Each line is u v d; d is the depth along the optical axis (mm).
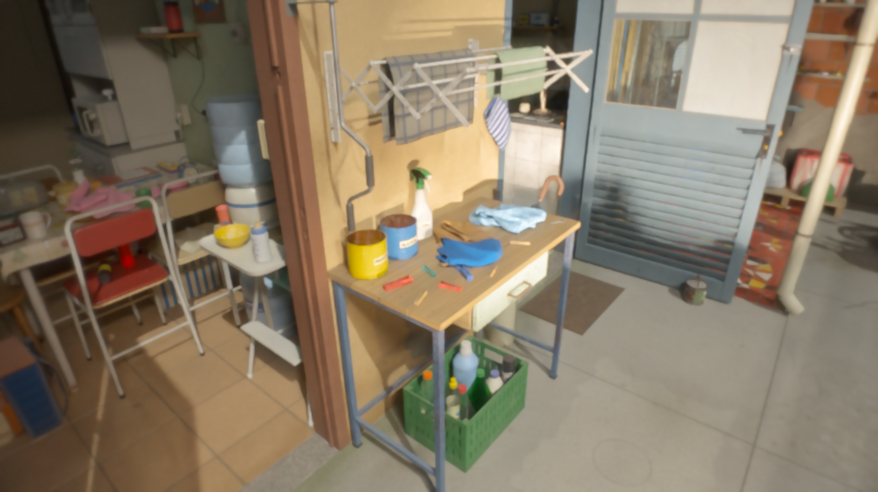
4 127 3919
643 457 1870
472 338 2171
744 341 2514
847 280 3059
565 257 2013
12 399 1854
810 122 4319
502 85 1474
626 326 2654
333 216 1574
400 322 2012
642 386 2229
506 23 2028
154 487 1760
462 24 1816
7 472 1802
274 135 1442
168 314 2796
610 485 1761
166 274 2288
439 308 1398
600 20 2754
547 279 3126
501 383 1953
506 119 2136
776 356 2398
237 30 2176
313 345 1719
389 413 2101
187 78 2692
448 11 1739
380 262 1544
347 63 1456
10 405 1887
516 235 1841
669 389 2207
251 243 1901
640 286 3033
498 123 2124
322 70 1393
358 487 1769
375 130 1619
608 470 1820
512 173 3566
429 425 1860
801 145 4423
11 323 2711
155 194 2368
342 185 1570
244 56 2266
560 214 3359
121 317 2769
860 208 4179
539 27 5436
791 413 2052
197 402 2159
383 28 1528
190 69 2635
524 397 2087
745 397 2147
